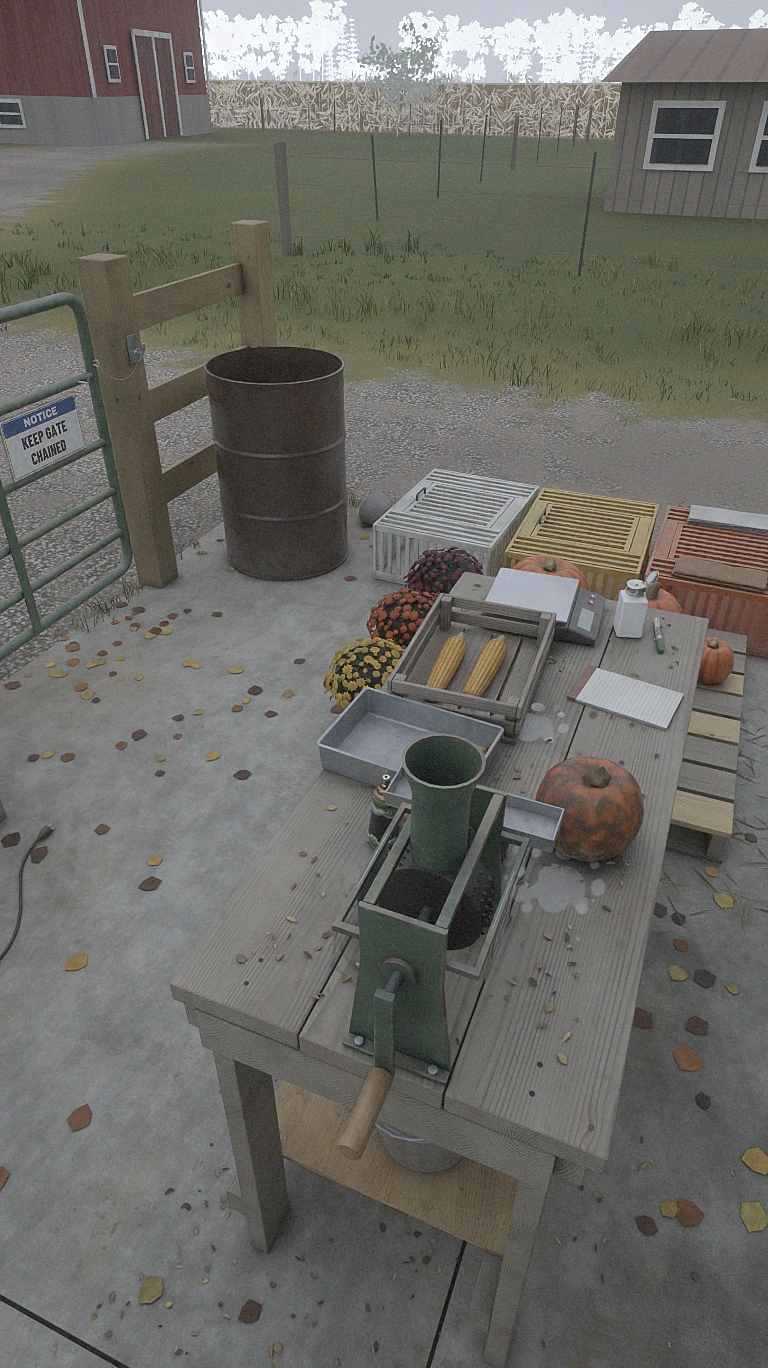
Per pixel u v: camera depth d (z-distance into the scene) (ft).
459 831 3.117
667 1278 5.245
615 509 12.609
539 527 12.053
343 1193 5.617
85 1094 6.152
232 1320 5.050
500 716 5.294
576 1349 4.951
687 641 6.106
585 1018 3.626
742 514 12.243
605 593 12.202
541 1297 5.155
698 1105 6.122
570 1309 5.108
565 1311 5.099
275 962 3.842
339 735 5.052
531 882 4.241
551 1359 4.912
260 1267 5.270
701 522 12.113
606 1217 5.516
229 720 9.765
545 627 5.833
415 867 3.280
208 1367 4.870
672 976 6.988
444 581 10.692
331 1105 5.431
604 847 4.159
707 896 7.695
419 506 12.654
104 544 11.112
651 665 5.848
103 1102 6.105
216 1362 4.889
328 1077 3.638
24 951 7.154
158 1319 5.053
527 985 3.756
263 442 11.300
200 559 13.077
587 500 12.853
